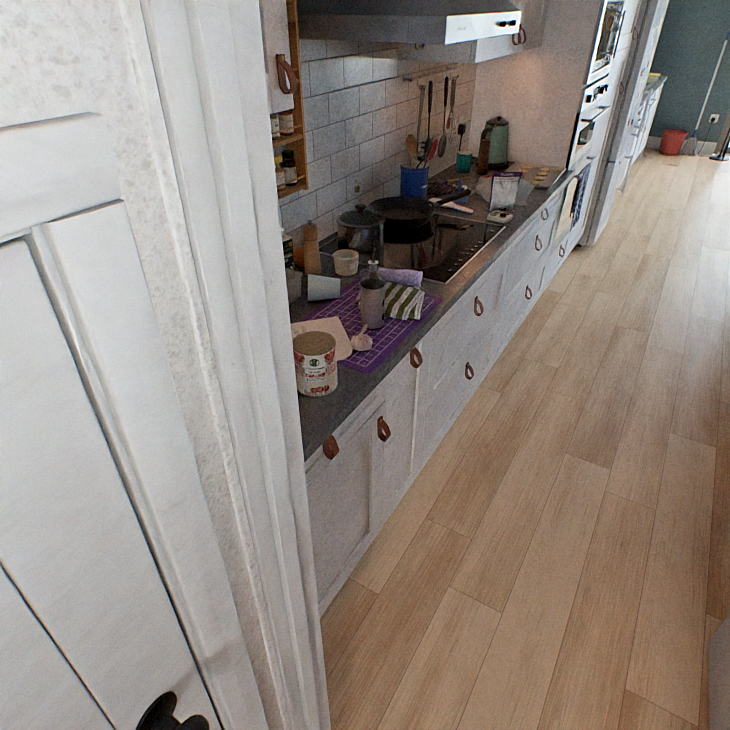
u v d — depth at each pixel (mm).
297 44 1453
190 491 479
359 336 1327
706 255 4062
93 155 308
